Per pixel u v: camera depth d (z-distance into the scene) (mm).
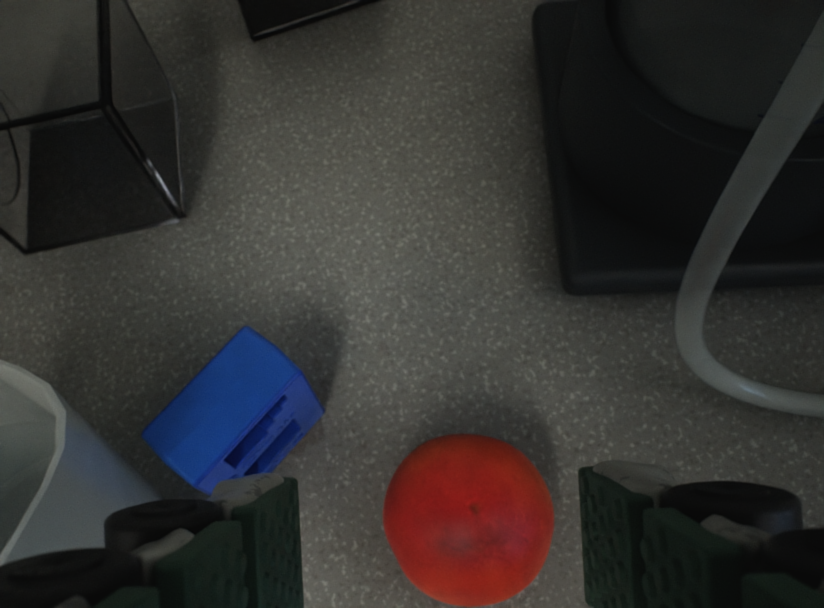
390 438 262
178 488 264
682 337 265
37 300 303
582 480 105
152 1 367
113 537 81
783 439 246
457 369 270
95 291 302
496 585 202
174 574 66
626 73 223
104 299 300
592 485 102
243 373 223
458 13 340
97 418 279
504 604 236
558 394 262
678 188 232
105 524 83
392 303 284
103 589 59
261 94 334
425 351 274
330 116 325
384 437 263
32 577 59
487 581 201
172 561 67
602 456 251
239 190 314
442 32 337
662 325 268
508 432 258
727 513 75
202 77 343
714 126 211
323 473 260
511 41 330
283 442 256
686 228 248
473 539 197
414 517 205
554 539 242
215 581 72
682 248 255
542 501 209
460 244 291
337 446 263
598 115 237
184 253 304
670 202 240
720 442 248
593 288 258
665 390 258
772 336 261
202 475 213
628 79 222
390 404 267
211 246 304
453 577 201
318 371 276
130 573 63
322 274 293
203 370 226
